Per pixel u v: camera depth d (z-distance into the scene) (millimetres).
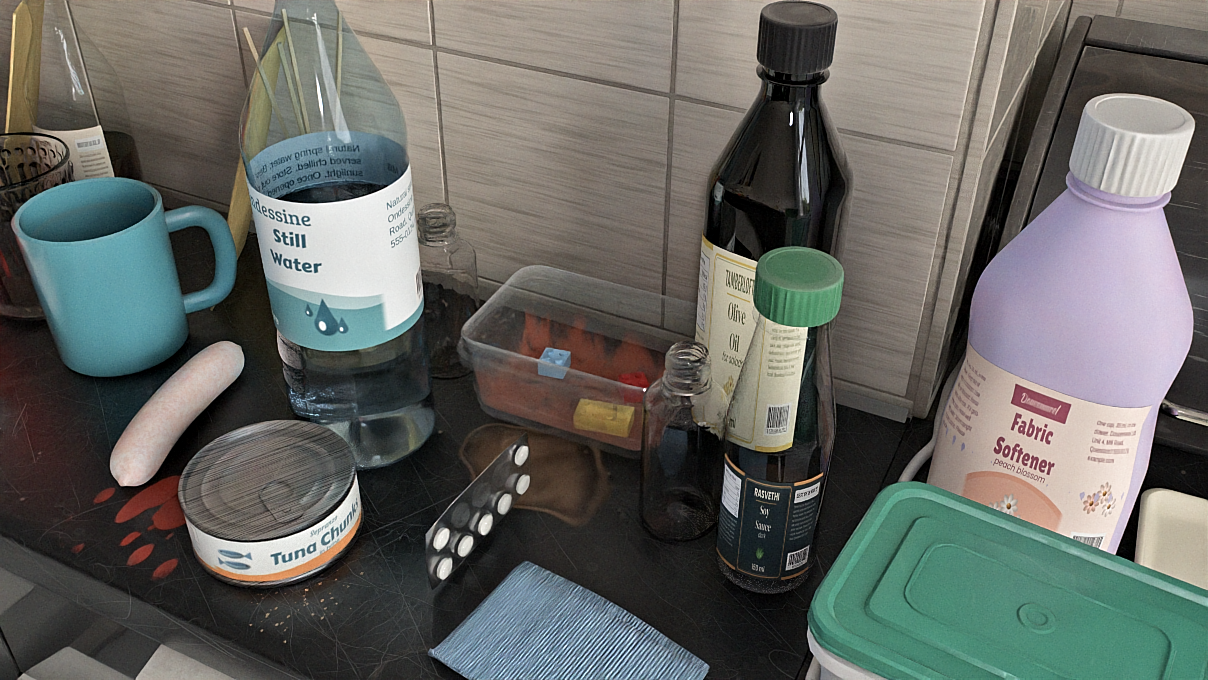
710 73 605
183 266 792
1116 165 434
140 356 683
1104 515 507
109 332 666
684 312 697
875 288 628
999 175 670
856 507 600
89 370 681
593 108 650
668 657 513
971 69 543
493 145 697
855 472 622
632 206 674
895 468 625
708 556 570
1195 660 408
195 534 546
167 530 583
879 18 549
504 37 653
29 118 828
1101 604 429
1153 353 458
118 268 647
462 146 709
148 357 687
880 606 428
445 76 686
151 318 677
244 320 739
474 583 555
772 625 535
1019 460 510
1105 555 449
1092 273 456
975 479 530
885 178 591
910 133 572
